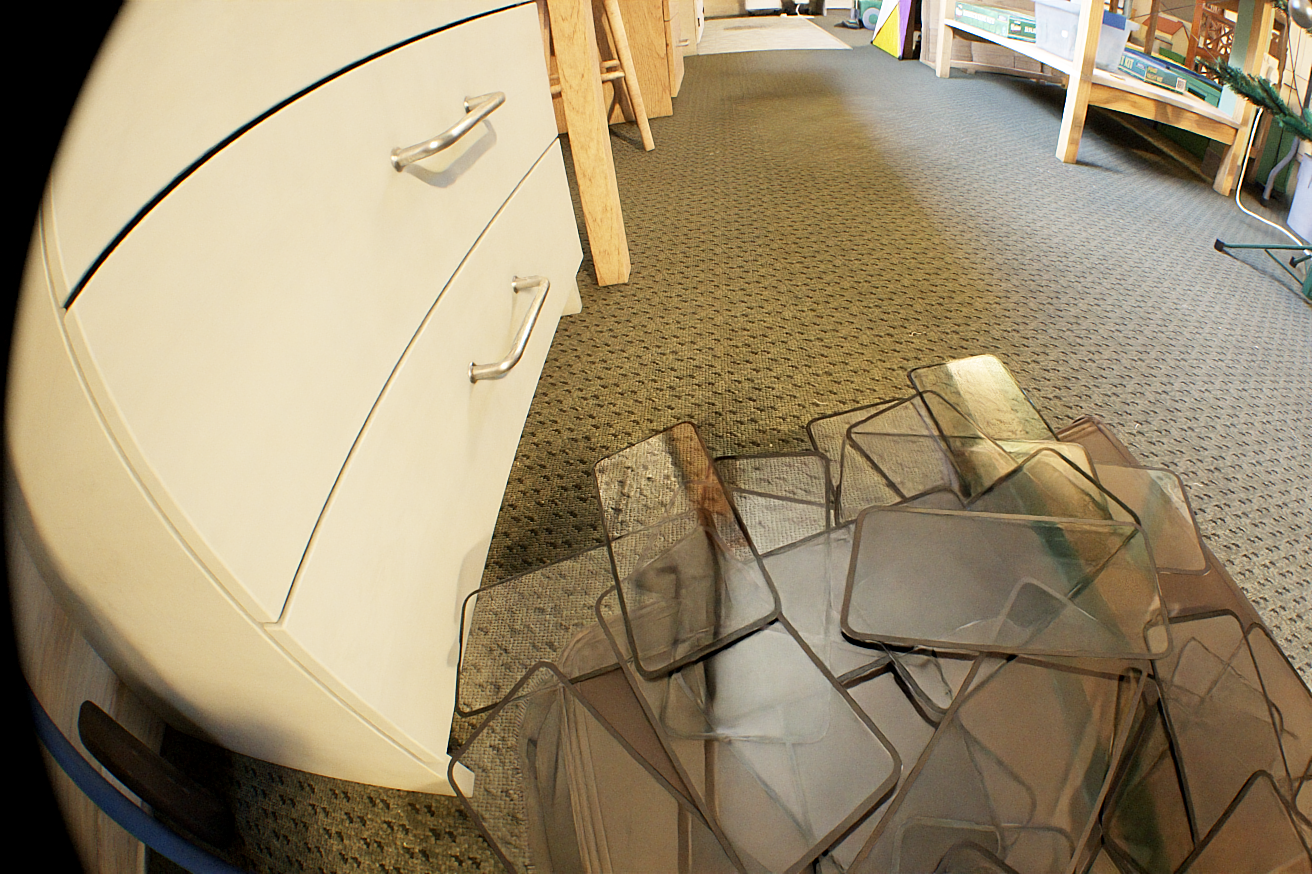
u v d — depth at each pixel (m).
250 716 0.241
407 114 0.265
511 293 0.458
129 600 0.145
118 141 0.054
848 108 1.490
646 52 1.338
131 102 0.054
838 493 0.266
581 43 0.548
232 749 0.313
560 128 1.449
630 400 0.615
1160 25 3.846
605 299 0.765
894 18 2.222
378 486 0.256
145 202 0.081
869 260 0.822
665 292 0.769
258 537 0.160
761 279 0.785
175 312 0.109
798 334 0.691
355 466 0.235
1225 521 0.484
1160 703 0.176
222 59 0.101
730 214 0.946
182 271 0.110
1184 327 0.731
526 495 0.526
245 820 0.280
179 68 0.076
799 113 1.443
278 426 0.176
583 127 0.624
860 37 2.810
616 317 0.731
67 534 0.102
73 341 0.057
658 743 0.194
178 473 0.115
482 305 0.398
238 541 0.147
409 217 0.283
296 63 0.152
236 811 0.281
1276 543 0.460
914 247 0.854
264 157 0.147
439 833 0.316
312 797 0.312
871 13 3.054
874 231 0.892
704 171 1.111
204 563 0.135
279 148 0.156
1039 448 0.268
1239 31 1.033
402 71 0.250
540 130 0.519
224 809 0.240
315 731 0.249
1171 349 0.688
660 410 0.603
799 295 0.753
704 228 0.910
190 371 0.120
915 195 1.009
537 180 0.518
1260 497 0.503
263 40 0.123
